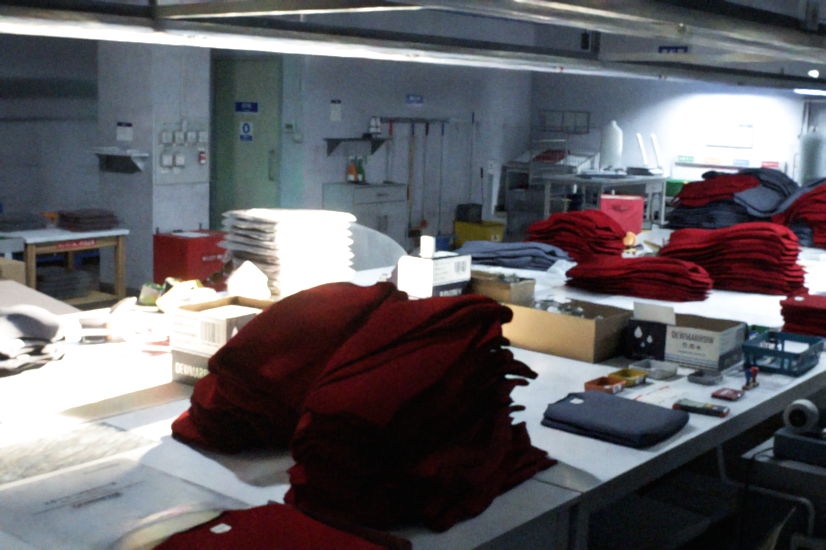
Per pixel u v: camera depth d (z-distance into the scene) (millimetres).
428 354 2357
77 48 11409
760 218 7249
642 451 2734
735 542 3139
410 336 2421
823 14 15038
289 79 10691
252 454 2619
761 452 3110
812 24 3374
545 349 3764
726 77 7420
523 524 2246
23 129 11043
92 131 11683
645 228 7307
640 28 2564
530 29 17911
